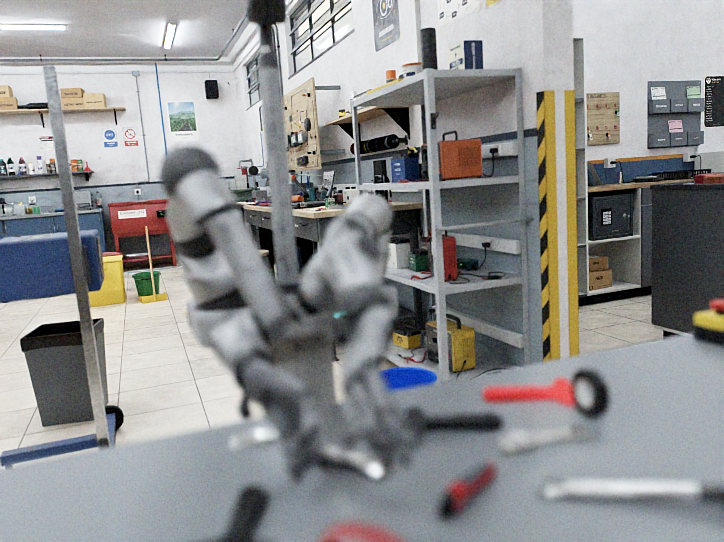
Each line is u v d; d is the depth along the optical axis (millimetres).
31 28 6742
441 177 2708
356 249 815
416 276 2932
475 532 641
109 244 8971
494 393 991
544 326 2716
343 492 742
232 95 9320
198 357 3958
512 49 2698
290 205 1460
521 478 745
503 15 2730
